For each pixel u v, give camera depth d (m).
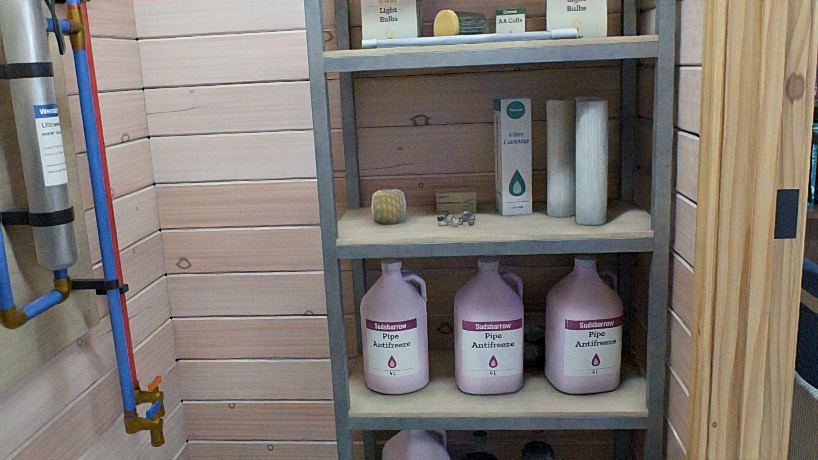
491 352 1.582
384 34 1.606
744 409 1.215
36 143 1.167
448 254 1.461
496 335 1.573
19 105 1.154
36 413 1.332
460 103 1.747
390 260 1.640
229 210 1.859
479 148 1.767
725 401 1.226
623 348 1.809
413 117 1.765
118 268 1.543
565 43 1.353
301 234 1.856
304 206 1.839
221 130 1.815
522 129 1.586
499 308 1.563
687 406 1.371
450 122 1.760
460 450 1.950
